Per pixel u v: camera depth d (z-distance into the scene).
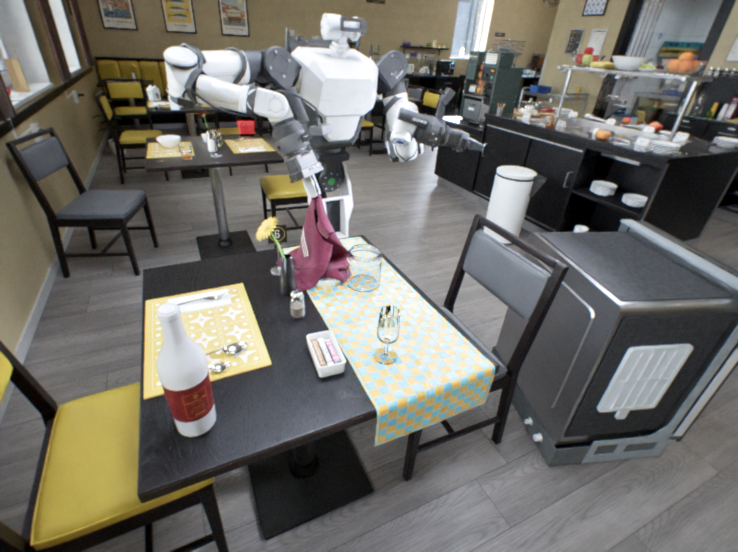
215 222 3.376
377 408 0.822
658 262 1.417
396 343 1.004
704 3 6.554
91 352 1.955
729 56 4.126
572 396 1.385
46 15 3.192
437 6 7.834
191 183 4.215
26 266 2.158
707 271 1.316
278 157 2.503
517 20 8.749
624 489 1.476
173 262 2.756
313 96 1.224
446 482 1.465
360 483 1.426
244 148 2.626
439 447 1.591
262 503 1.348
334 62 1.206
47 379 1.792
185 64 0.978
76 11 4.615
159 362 0.656
